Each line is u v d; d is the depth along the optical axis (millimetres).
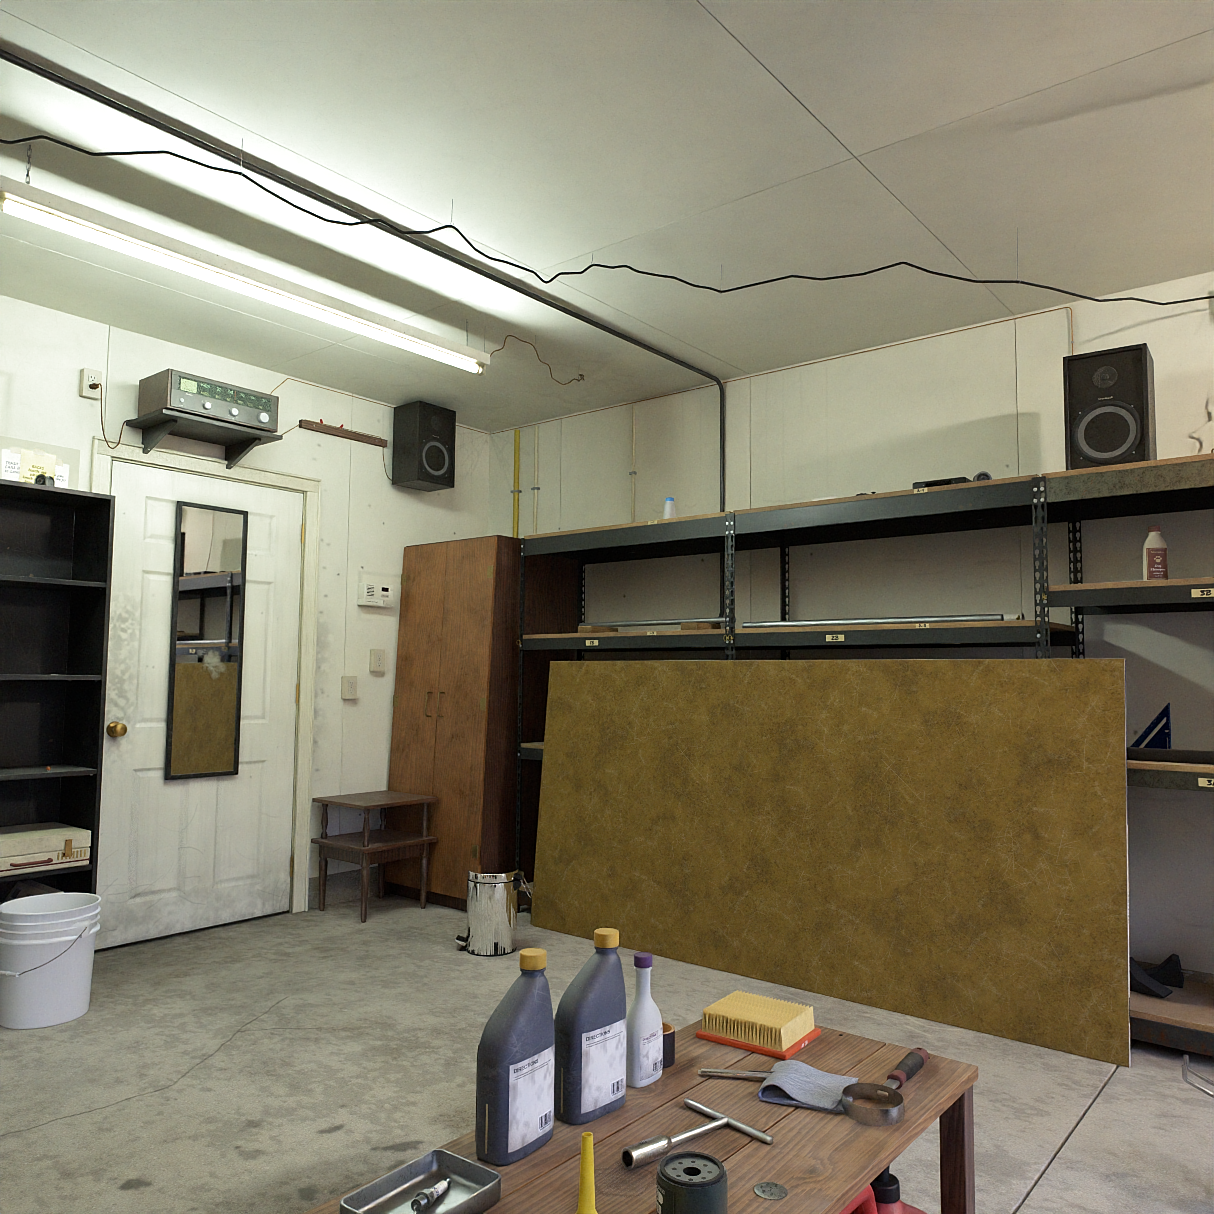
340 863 4787
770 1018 1536
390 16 2116
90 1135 2352
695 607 4694
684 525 4135
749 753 3787
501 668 4700
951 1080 1410
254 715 4460
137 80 2353
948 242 3182
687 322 3920
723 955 3720
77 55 2260
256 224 3101
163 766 4117
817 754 3603
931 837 3287
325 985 3504
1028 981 3026
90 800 3594
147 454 4103
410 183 2833
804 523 3769
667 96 2397
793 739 3675
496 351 4292
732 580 3959
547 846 4374
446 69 2299
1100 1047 2874
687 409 4802
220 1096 2576
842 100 2407
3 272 3492
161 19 2132
